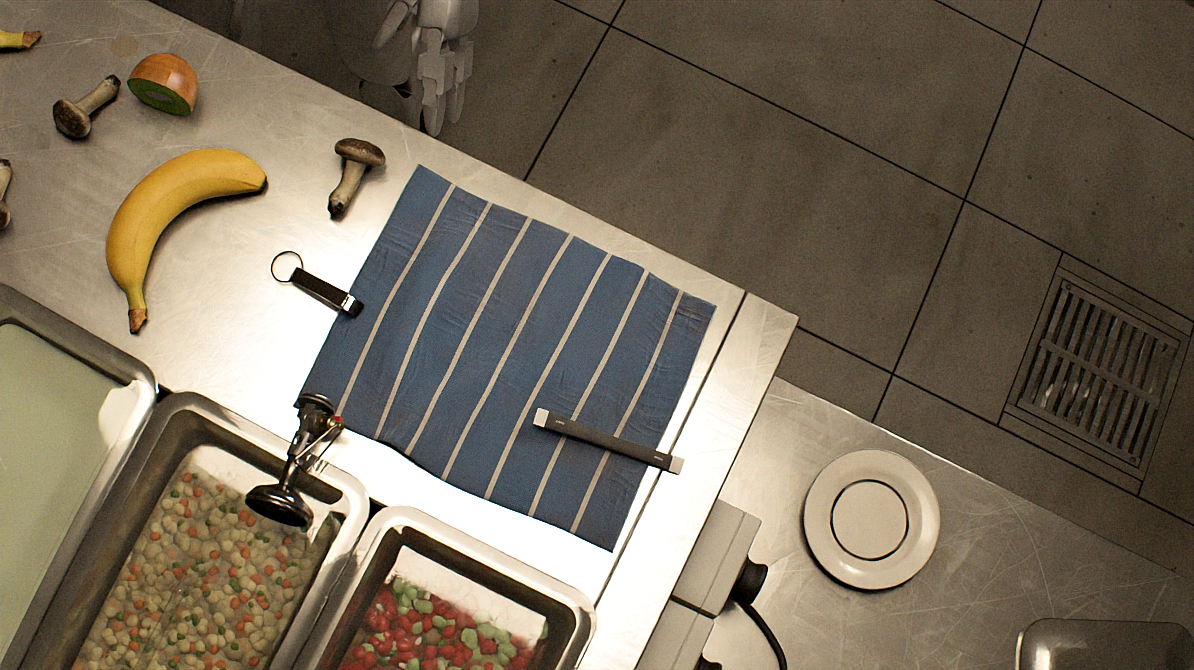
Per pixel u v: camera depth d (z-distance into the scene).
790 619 1.124
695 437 0.997
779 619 1.123
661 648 0.993
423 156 1.037
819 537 1.132
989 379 1.984
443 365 0.992
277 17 2.037
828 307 1.991
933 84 2.114
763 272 1.996
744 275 1.992
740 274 1.992
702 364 1.013
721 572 1.013
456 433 0.974
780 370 1.957
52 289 0.979
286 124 1.034
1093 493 1.951
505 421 0.985
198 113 1.030
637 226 1.997
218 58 1.044
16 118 1.014
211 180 0.983
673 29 2.094
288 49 2.024
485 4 2.076
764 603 1.126
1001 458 1.952
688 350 1.013
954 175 2.072
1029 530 1.165
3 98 1.017
